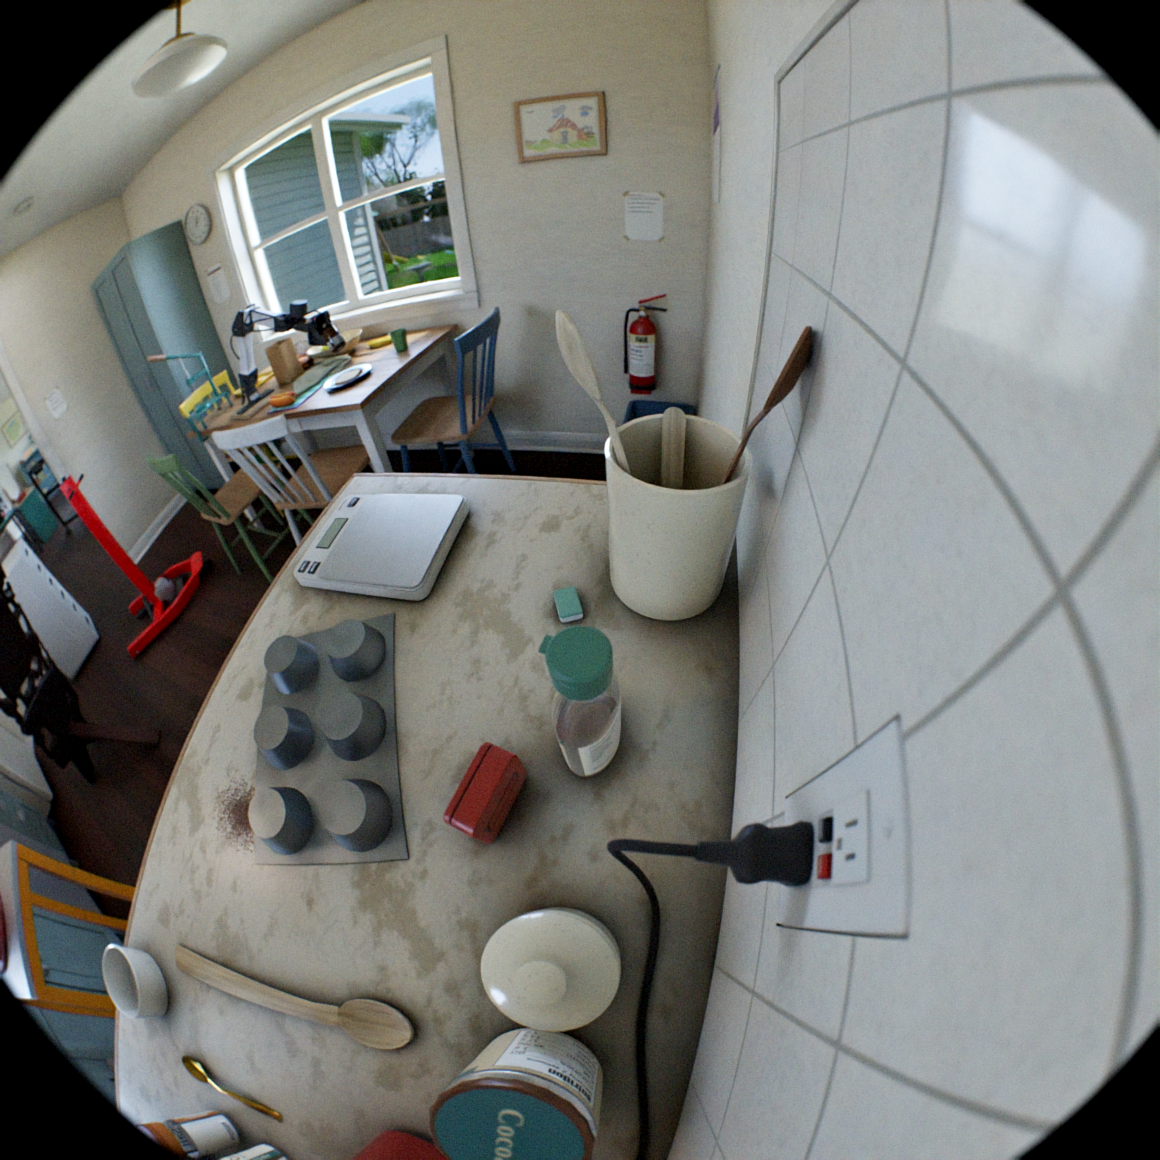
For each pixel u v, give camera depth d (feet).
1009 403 0.220
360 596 1.581
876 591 0.477
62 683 2.800
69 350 3.241
